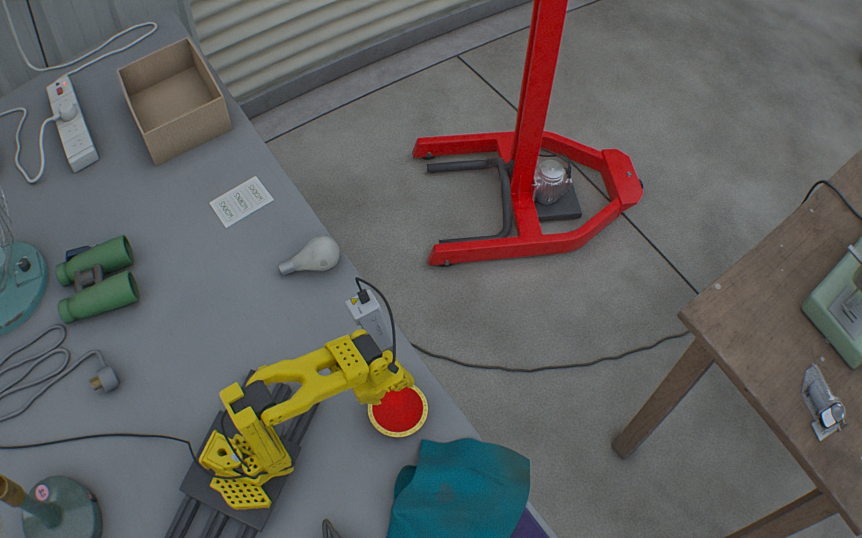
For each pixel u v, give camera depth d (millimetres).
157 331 1032
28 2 1298
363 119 2337
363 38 2382
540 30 1530
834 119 2443
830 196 1261
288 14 2101
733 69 2570
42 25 1468
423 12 2462
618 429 1732
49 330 1022
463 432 953
